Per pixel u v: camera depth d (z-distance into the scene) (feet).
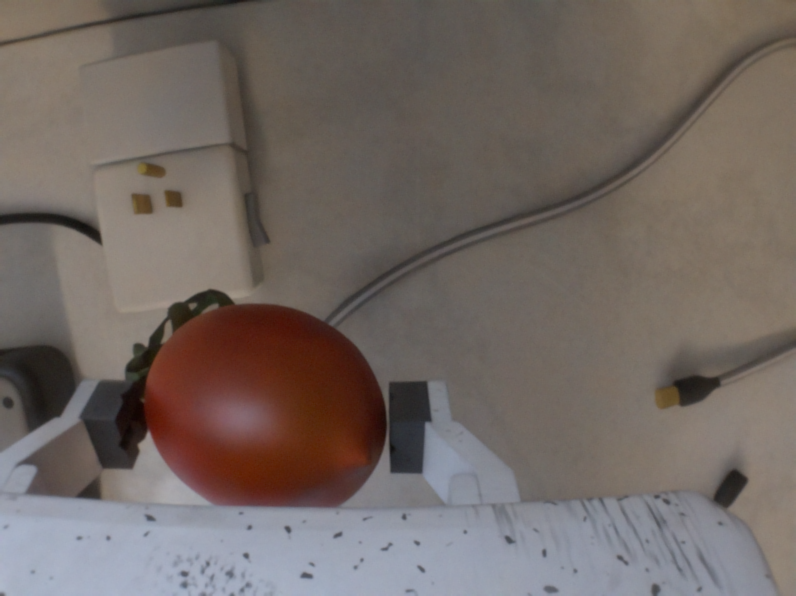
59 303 0.870
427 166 0.884
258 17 0.834
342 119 0.865
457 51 0.863
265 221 0.877
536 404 0.948
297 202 0.877
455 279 0.910
